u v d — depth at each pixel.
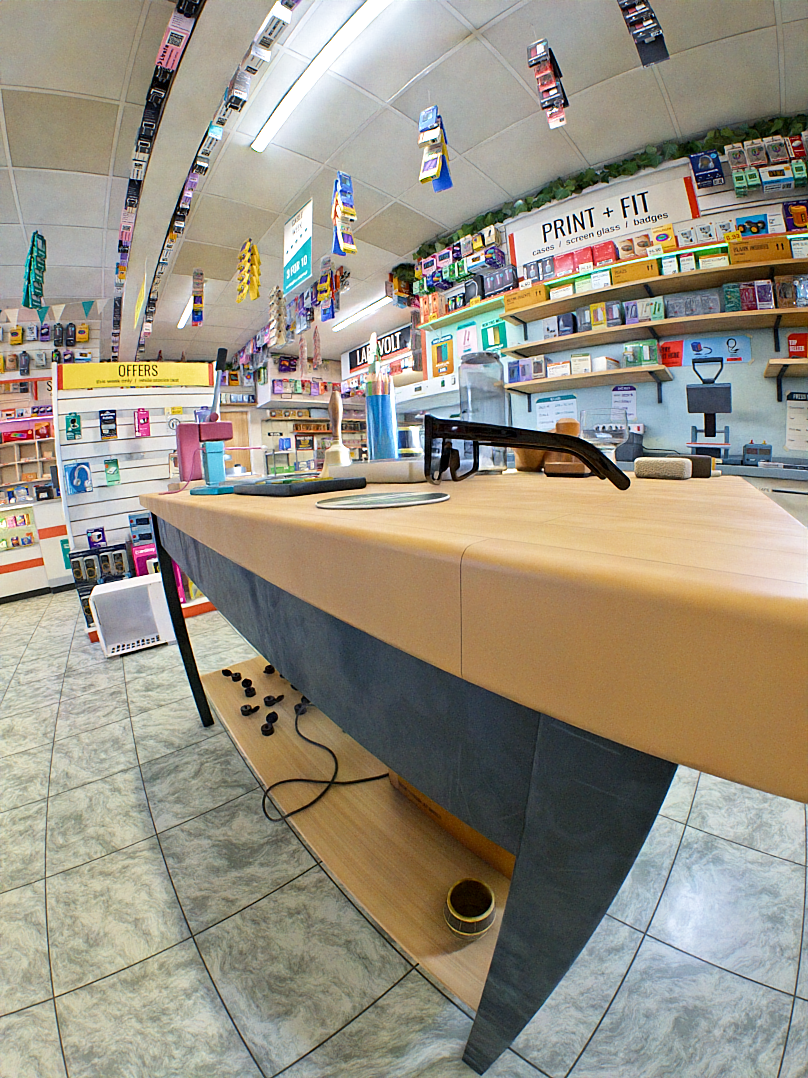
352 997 0.392
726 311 1.254
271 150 1.393
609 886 0.089
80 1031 0.203
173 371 2.157
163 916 0.490
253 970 0.421
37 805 0.669
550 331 1.962
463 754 0.158
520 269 2.166
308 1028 0.327
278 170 1.572
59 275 1.910
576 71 0.882
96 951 0.363
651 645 0.052
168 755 1.004
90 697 1.257
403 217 2.222
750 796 0.680
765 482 1.091
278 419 6.031
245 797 0.877
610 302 1.664
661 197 1.386
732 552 0.061
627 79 0.859
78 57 0.469
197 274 2.399
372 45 0.810
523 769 0.132
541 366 2.056
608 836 0.089
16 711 1.056
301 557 0.136
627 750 0.083
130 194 1.198
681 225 1.380
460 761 0.160
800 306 1.001
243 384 5.469
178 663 1.621
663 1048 0.226
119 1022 0.250
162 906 0.512
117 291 2.162
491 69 0.940
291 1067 0.256
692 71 0.699
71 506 1.820
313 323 4.256
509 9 0.616
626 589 0.054
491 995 0.161
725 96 0.760
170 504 0.397
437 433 0.247
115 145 1.011
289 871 0.661
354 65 0.911
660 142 1.207
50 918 0.387
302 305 3.294
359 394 5.933
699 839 0.616
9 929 0.317
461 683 0.150
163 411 2.151
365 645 0.200
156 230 1.624
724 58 0.567
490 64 0.911
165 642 1.842
